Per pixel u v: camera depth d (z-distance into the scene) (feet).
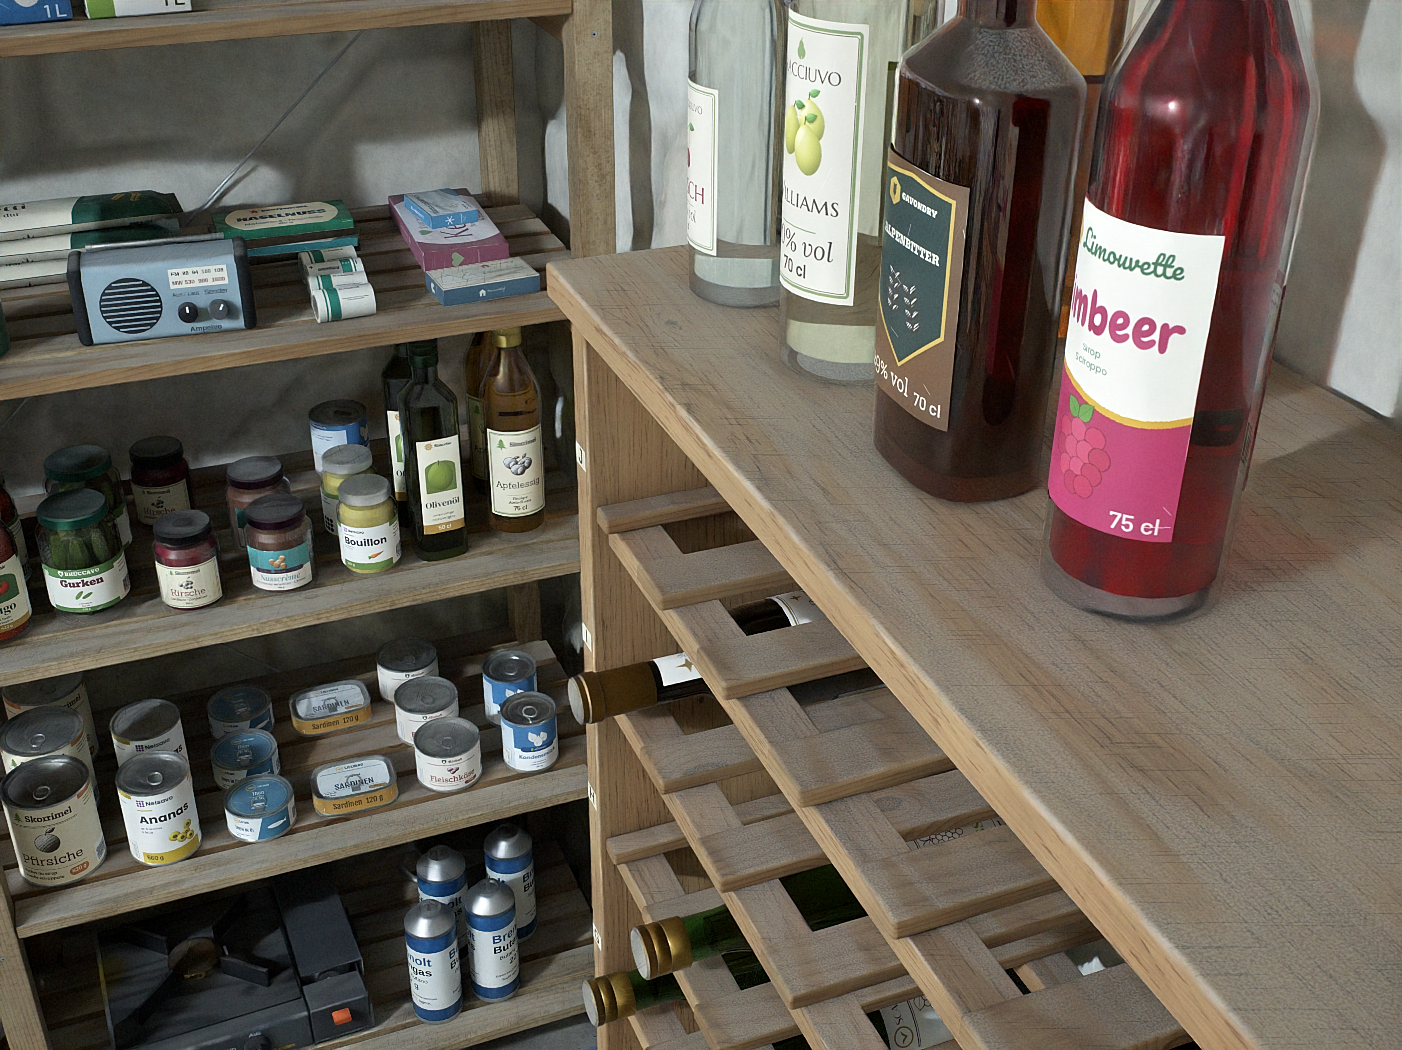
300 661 7.498
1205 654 1.924
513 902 7.075
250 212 6.003
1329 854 1.612
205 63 6.087
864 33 2.305
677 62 5.109
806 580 2.153
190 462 6.845
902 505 2.244
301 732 6.941
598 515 3.253
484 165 6.563
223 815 6.502
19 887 6.109
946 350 2.137
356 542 5.892
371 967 7.449
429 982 7.001
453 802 6.568
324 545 6.185
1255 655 1.923
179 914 7.398
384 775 6.583
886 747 2.569
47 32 4.580
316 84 6.287
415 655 7.183
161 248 5.272
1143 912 1.538
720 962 3.413
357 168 6.494
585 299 2.917
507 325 5.538
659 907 3.502
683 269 3.057
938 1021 3.581
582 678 3.265
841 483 2.300
